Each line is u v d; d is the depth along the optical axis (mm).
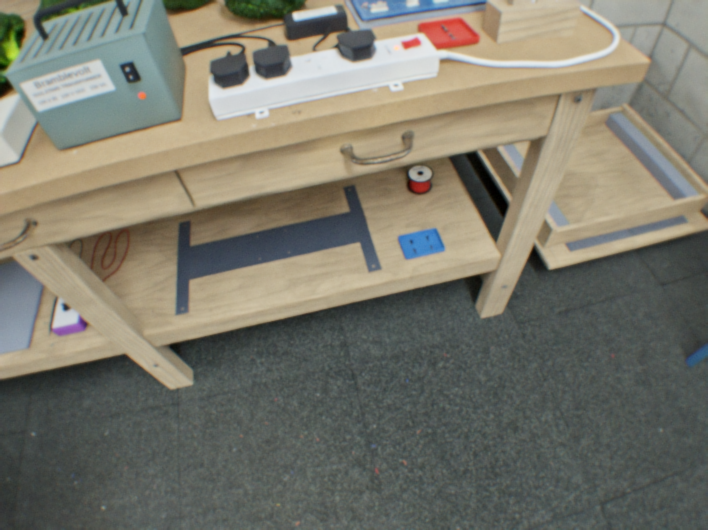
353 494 966
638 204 1229
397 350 1170
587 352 1109
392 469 991
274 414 1098
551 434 997
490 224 1403
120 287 1018
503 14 545
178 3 741
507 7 551
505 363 1117
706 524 814
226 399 1134
